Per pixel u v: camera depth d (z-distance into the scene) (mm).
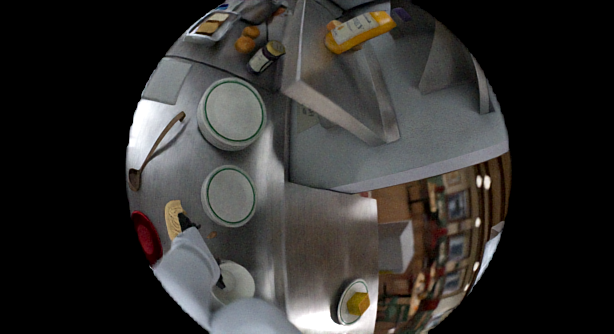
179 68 424
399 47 423
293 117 682
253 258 554
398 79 419
